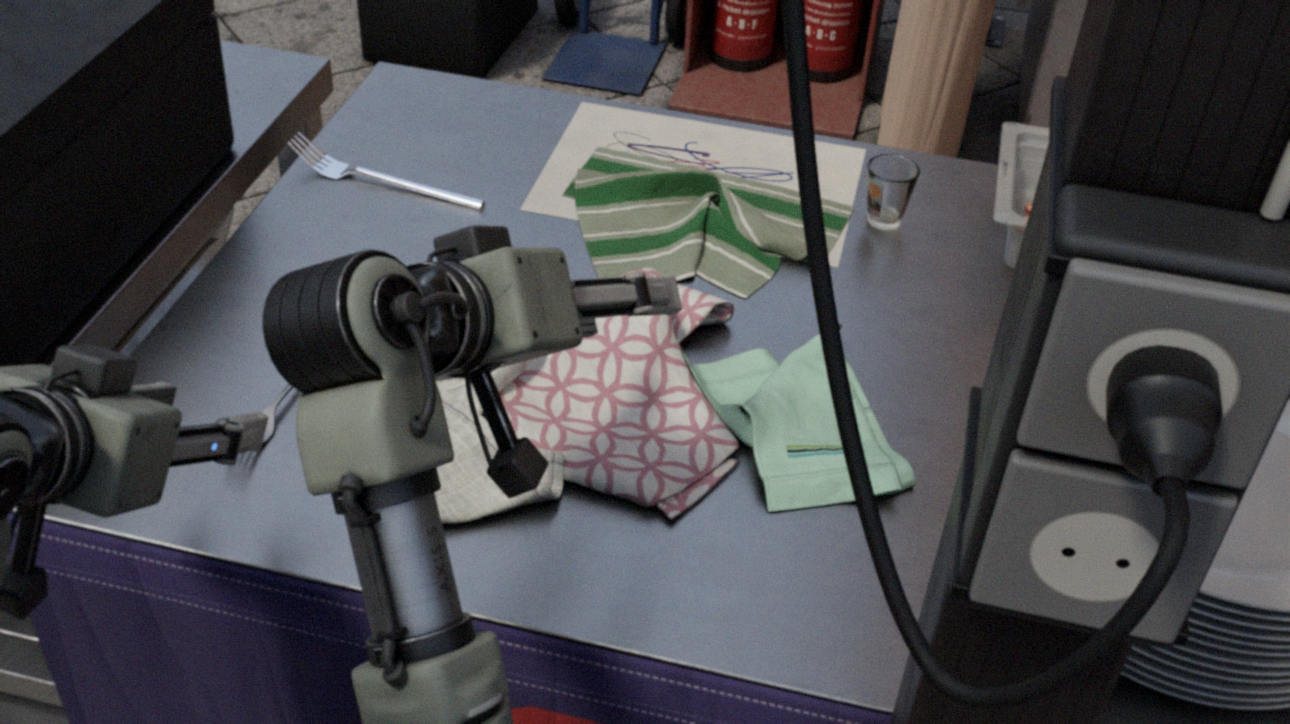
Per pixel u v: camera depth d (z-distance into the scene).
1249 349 0.469
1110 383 0.483
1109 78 0.474
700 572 0.951
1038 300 0.495
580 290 0.821
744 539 0.977
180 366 1.089
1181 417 0.451
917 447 1.058
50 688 1.290
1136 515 0.526
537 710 0.947
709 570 0.953
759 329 1.160
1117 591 0.553
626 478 0.991
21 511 0.759
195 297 1.156
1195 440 0.450
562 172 1.330
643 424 1.044
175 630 0.995
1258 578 0.825
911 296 1.205
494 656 0.715
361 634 0.942
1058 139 0.534
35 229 1.042
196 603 0.968
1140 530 0.530
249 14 3.444
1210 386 0.462
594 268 1.214
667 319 1.076
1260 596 0.808
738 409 1.041
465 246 0.793
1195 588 0.542
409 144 1.356
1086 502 0.528
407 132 1.373
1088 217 0.479
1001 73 3.397
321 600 0.931
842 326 1.168
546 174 1.326
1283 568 0.835
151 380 1.074
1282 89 0.462
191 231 1.258
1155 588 0.424
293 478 1.001
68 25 1.115
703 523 0.986
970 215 1.308
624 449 1.018
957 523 0.616
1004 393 0.546
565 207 1.285
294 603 0.940
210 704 1.045
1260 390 0.478
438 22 3.159
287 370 0.694
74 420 0.739
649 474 0.998
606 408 1.053
